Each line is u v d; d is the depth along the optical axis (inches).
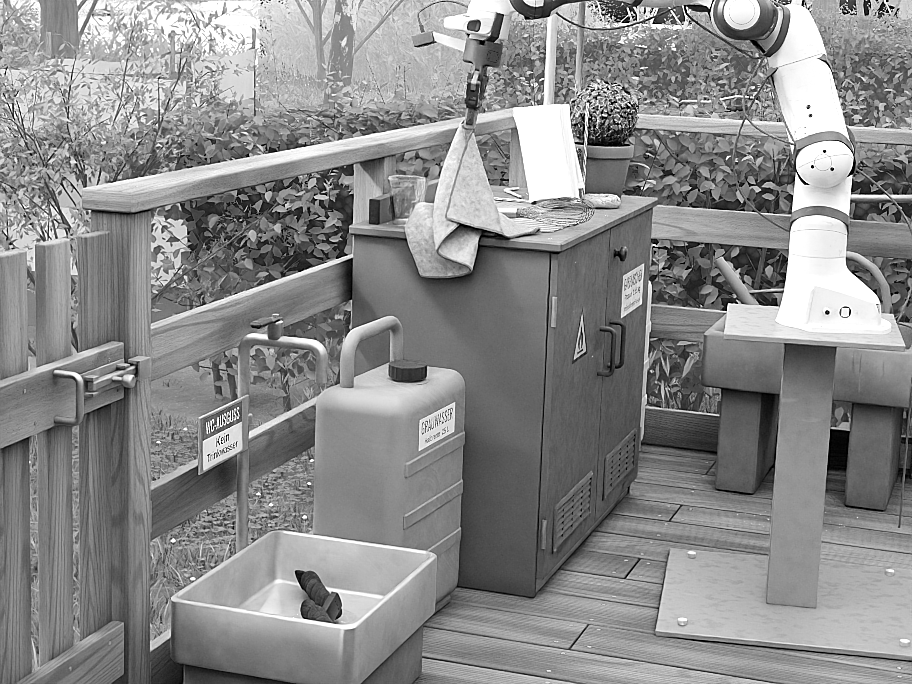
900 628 137.16
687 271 246.11
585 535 157.47
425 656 129.33
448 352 140.75
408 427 127.57
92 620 109.54
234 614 111.72
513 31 615.67
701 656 131.14
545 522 140.41
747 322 137.88
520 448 140.20
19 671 102.07
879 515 168.41
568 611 139.59
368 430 127.44
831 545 158.68
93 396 103.78
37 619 183.99
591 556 153.19
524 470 140.42
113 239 107.73
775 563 140.70
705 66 595.75
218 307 121.95
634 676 126.87
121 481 110.63
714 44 598.63
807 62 132.90
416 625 120.76
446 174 137.83
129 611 112.20
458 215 137.00
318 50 1113.96
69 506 105.51
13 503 99.66
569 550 149.11
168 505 117.78
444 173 138.03
